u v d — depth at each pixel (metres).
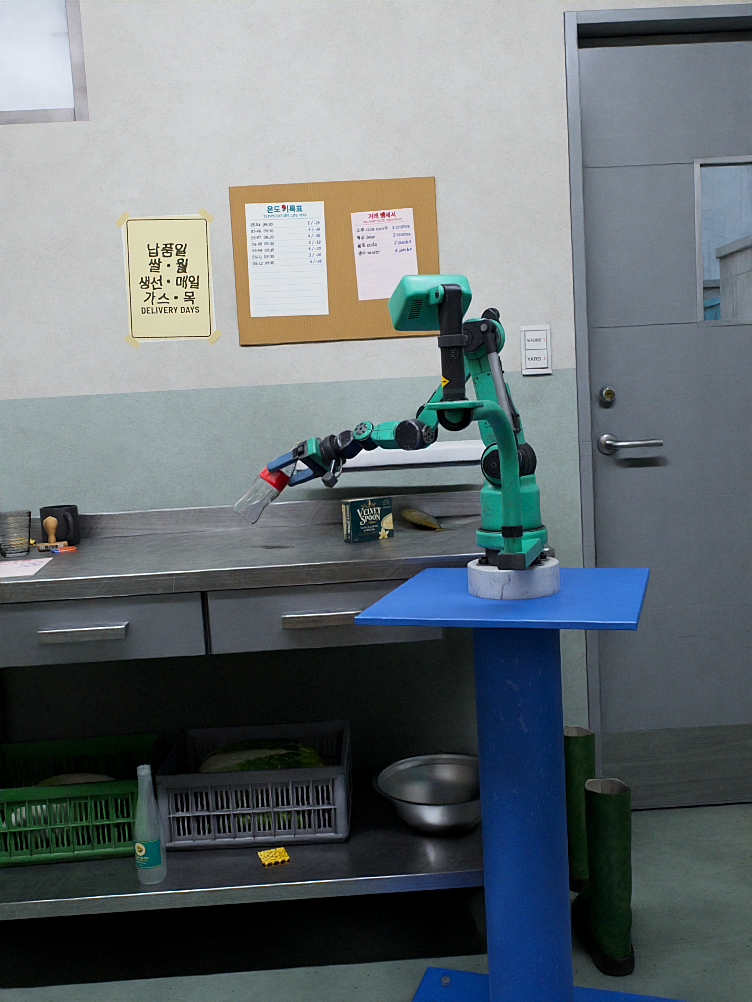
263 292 2.355
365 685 2.471
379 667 2.467
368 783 2.354
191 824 2.038
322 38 2.309
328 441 1.675
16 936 2.159
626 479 2.520
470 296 1.204
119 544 2.225
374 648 2.462
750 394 2.509
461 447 2.014
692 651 2.572
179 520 2.372
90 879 1.945
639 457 2.516
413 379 2.398
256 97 2.318
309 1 2.300
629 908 1.900
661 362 2.493
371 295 2.365
